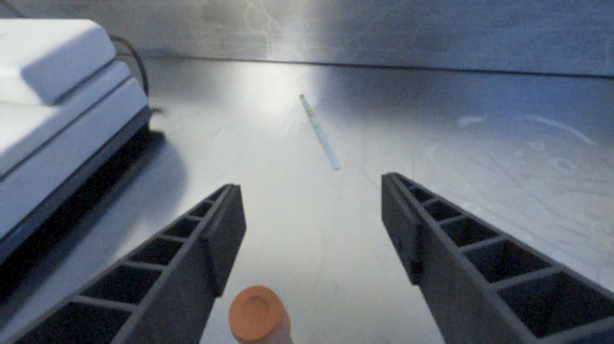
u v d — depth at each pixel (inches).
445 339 2.30
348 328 6.31
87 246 8.44
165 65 15.64
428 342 5.98
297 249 7.67
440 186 8.52
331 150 9.93
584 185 8.03
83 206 9.50
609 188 7.88
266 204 8.76
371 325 6.30
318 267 7.29
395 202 3.17
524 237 7.23
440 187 8.50
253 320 3.60
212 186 9.48
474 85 11.56
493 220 7.63
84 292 1.99
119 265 2.25
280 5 12.59
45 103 8.42
